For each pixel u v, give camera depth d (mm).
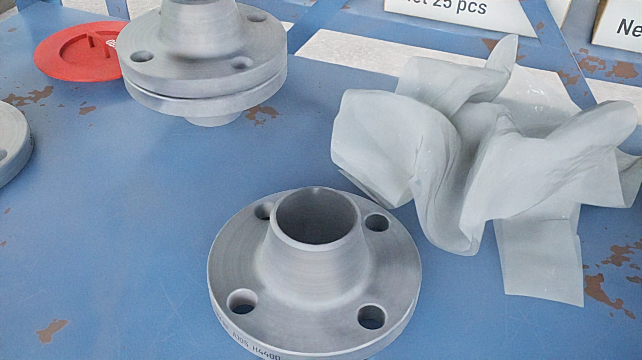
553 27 652
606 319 389
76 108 562
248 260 396
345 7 750
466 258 427
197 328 376
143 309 386
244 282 381
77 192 472
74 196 468
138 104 570
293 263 358
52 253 422
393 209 465
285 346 346
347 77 618
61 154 509
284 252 358
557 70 681
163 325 377
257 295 374
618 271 421
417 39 726
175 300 392
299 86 603
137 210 458
